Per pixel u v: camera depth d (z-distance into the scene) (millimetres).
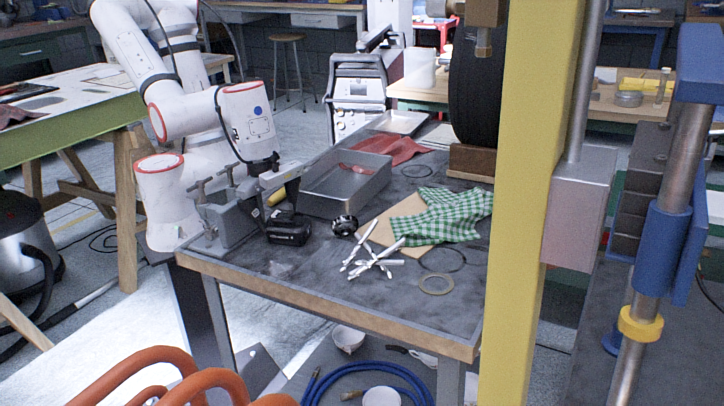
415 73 1898
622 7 3392
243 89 936
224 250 1039
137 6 1161
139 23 1190
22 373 1864
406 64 2859
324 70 4769
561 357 1825
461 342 797
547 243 539
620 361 858
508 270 602
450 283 924
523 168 538
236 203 1038
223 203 2981
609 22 3013
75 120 1888
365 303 889
